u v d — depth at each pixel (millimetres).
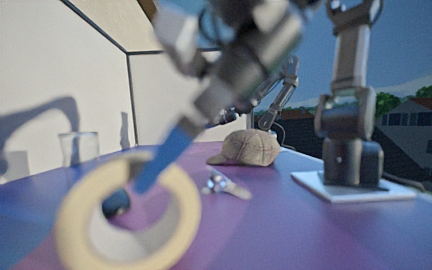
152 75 1335
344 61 333
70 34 780
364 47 319
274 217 248
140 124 1376
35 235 235
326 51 11537
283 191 338
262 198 312
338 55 343
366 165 313
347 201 280
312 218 241
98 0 1272
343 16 341
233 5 127
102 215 261
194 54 154
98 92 954
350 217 239
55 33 703
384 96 9699
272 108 788
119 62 1199
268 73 155
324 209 263
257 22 135
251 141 522
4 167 507
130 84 1320
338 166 325
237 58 143
